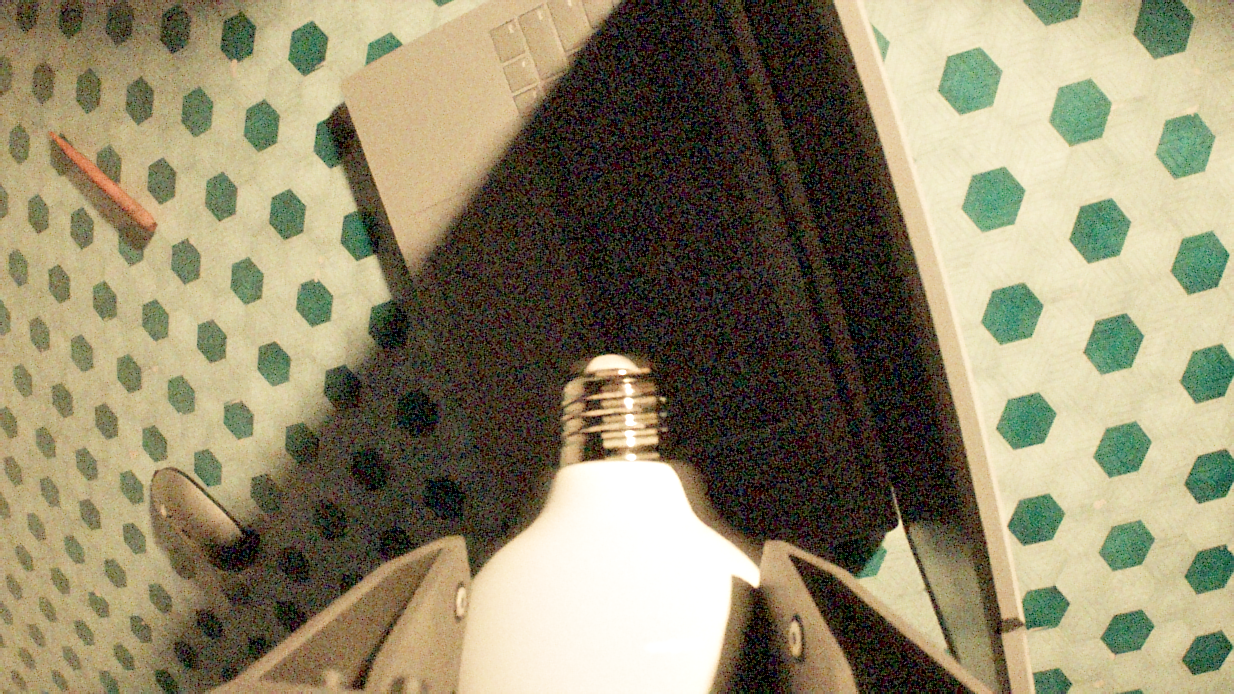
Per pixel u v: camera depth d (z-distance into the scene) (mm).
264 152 422
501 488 417
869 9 316
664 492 138
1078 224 312
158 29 423
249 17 403
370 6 381
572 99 350
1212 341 305
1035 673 369
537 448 404
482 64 358
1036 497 348
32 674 666
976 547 127
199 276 459
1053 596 357
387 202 393
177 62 424
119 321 491
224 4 405
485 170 372
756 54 317
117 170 459
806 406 355
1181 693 347
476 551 450
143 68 433
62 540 580
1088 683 362
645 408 146
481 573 132
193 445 498
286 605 512
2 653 677
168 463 511
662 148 344
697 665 104
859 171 147
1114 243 309
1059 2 291
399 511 459
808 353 348
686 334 363
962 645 211
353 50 390
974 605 160
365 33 386
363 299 427
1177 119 288
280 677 90
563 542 125
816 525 368
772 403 359
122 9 427
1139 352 317
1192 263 300
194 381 483
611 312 372
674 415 376
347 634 100
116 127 450
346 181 411
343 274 427
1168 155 293
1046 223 316
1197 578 332
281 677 91
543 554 123
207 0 408
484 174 372
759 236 341
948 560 193
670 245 354
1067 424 335
